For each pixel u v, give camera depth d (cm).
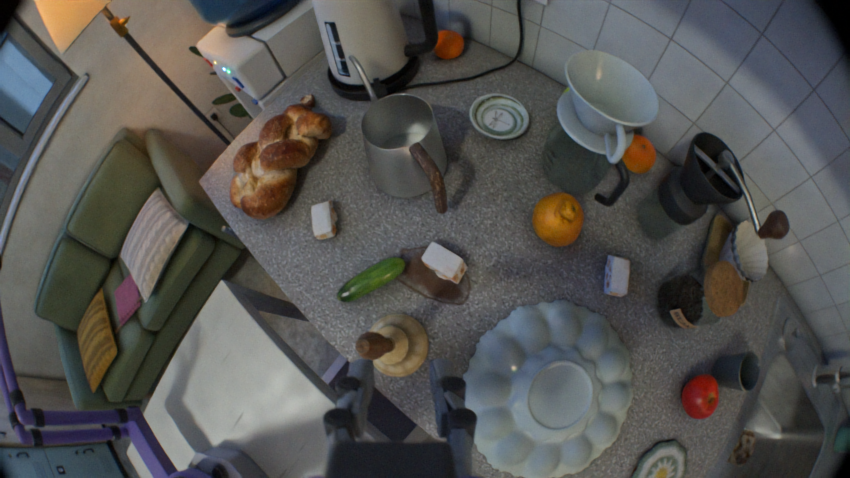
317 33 56.7
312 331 132.4
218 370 37.3
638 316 36.5
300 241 45.3
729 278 24.8
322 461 32.6
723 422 28.9
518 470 32.2
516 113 46.5
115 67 77.0
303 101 52.2
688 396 29.0
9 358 11.2
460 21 52.1
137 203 104.7
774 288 32.8
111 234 99.6
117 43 70.4
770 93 18.5
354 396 13.7
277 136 44.1
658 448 29.6
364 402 13.7
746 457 30.8
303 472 32.3
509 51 51.1
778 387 32.5
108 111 86.6
